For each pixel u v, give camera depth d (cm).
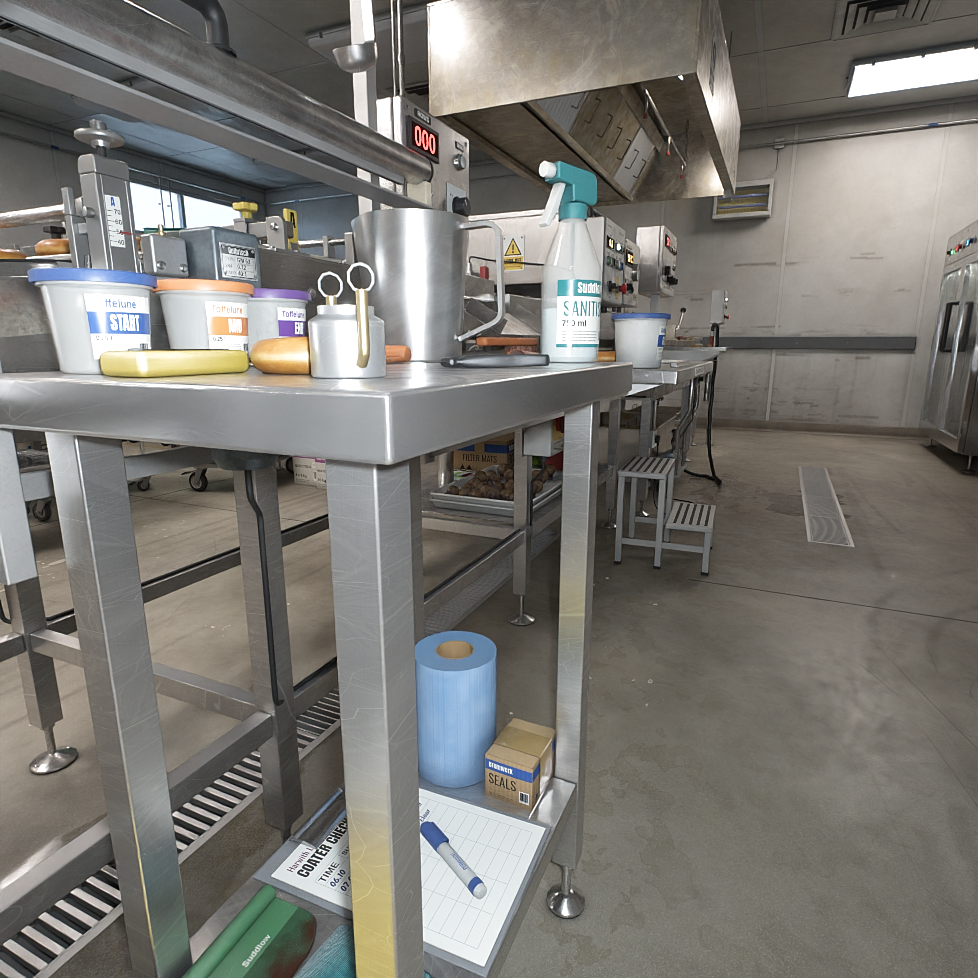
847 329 606.9
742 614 211.5
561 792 92.2
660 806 123.6
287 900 74.2
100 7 50.4
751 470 453.1
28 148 594.7
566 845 97.4
